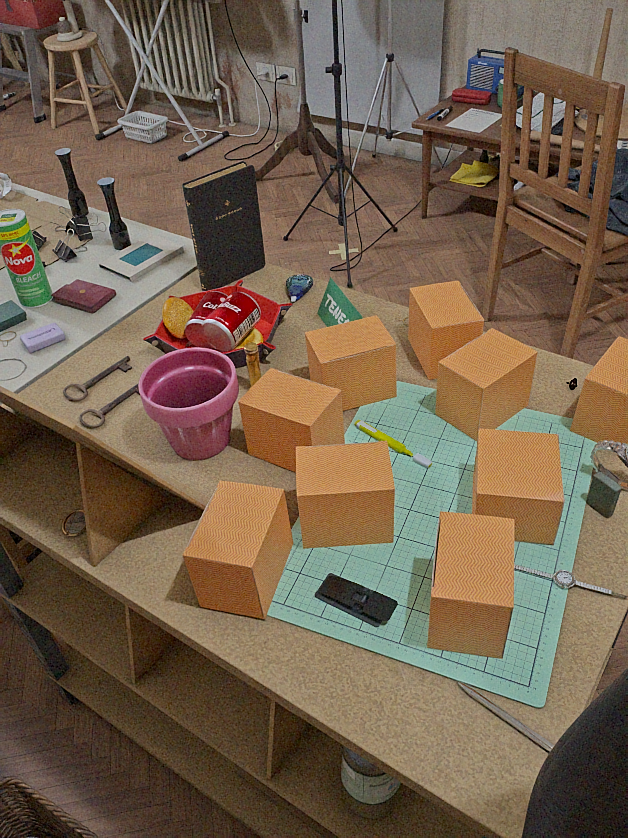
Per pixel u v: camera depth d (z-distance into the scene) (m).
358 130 3.760
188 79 4.074
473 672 0.835
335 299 1.329
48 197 1.830
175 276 1.516
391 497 0.916
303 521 0.940
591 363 2.415
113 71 4.507
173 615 0.915
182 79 4.050
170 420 1.027
